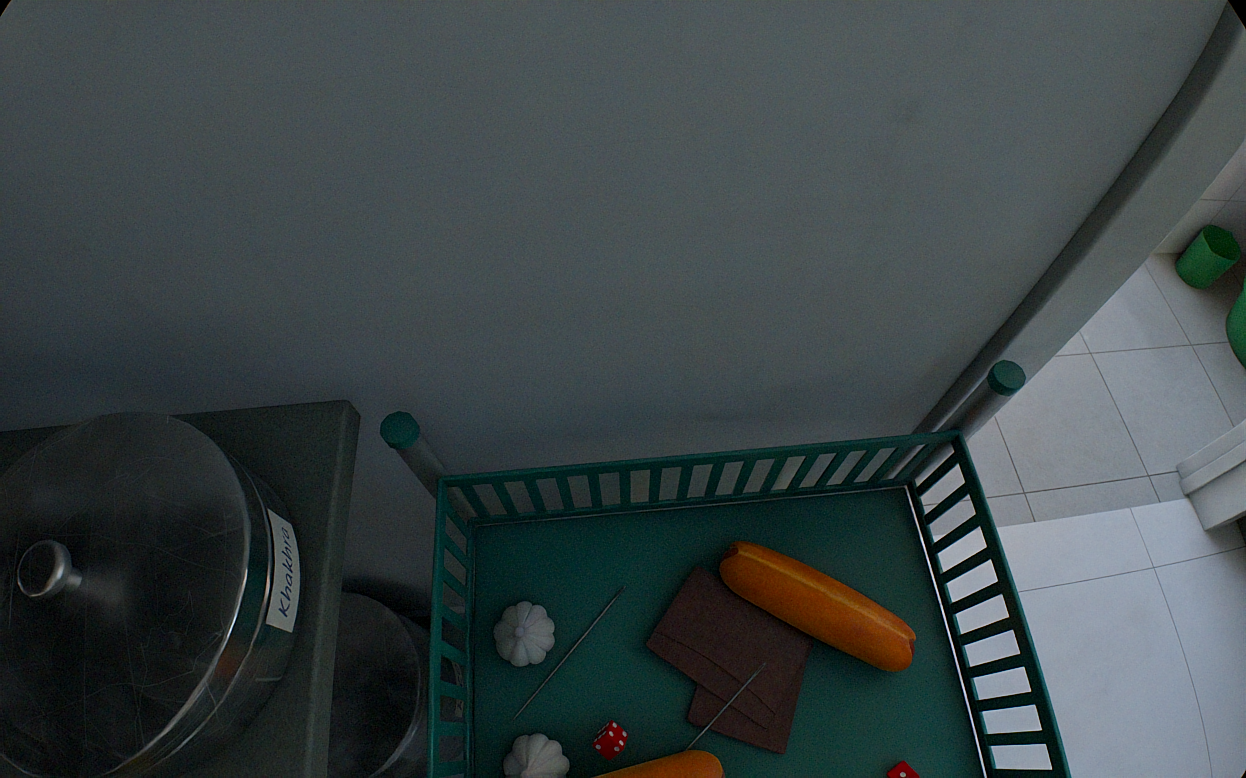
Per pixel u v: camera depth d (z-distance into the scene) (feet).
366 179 0.845
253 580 0.840
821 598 1.391
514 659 1.385
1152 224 0.980
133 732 0.716
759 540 1.582
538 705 1.403
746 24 0.699
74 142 0.720
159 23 0.612
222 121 0.735
